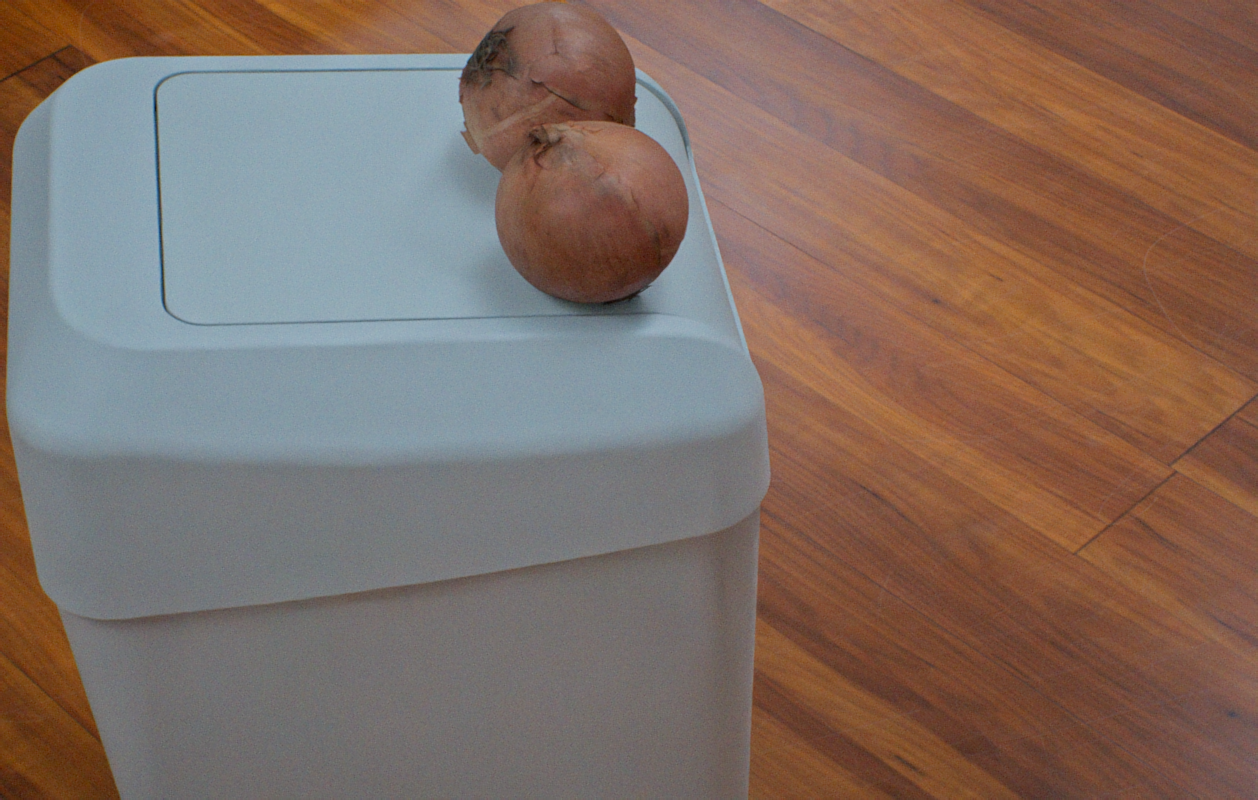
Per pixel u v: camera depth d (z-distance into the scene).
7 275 1.811
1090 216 1.804
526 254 1.035
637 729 1.172
